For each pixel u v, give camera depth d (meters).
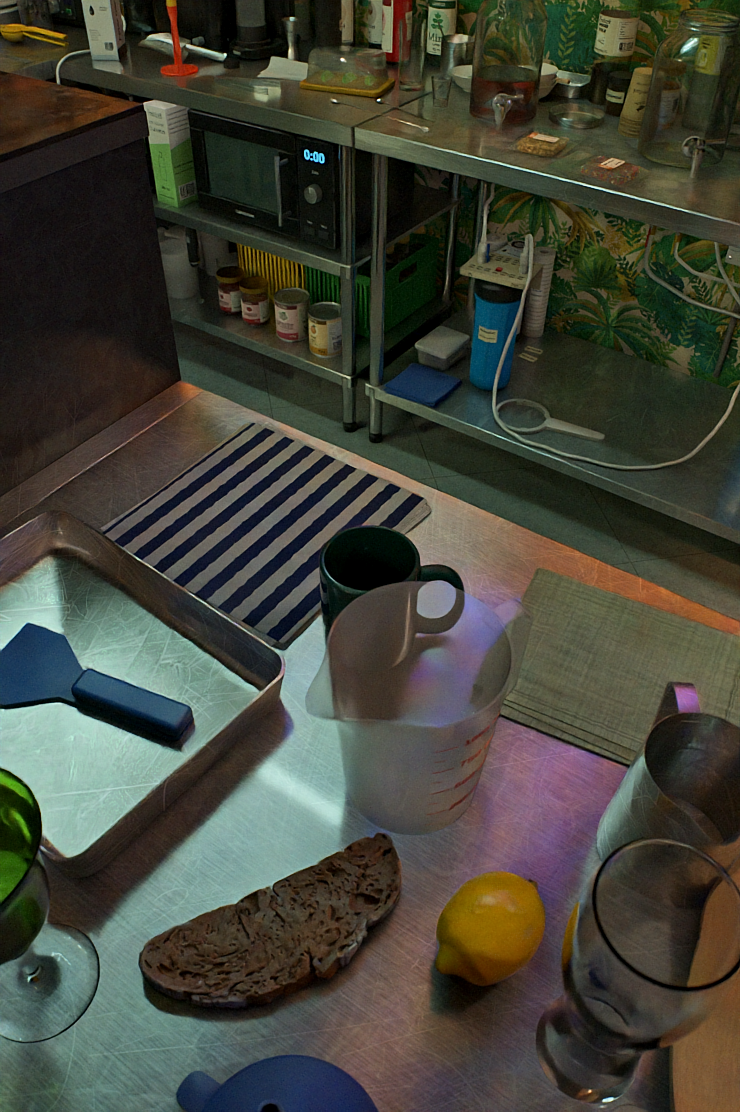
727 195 1.609
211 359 2.748
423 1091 0.492
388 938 0.557
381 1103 0.487
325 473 0.897
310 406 2.564
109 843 0.569
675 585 2.046
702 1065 0.488
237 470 0.899
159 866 0.590
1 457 0.856
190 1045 0.508
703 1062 0.490
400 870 0.572
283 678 0.710
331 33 2.147
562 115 1.930
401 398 2.267
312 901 0.561
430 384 2.293
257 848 0.601
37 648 0.718
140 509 0.853
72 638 0.732
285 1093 0.450
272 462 0.909
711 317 2.278
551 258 2.336
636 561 2.104
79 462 0.915
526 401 2.241
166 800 0.607
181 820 0.616
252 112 1.983
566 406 2.248
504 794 0.634
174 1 2.049
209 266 2.808
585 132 1.854
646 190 1.617
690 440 2.148
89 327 0.883
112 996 0.527
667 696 0.601
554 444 2.127
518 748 0.663
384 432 2.474
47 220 0.789
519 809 0.626
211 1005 0.519
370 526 0.704
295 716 0.683
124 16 2.400
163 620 0.748
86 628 0.740
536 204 2.379
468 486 2.303
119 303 0.904
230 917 0.552
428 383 2.296
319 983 0.536
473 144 1.784
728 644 0.732
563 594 0.773
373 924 0.553
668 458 2.093
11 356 0.817
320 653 0.729
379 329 2.186
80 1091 0.488
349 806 0.626
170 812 0.620
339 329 2.365
